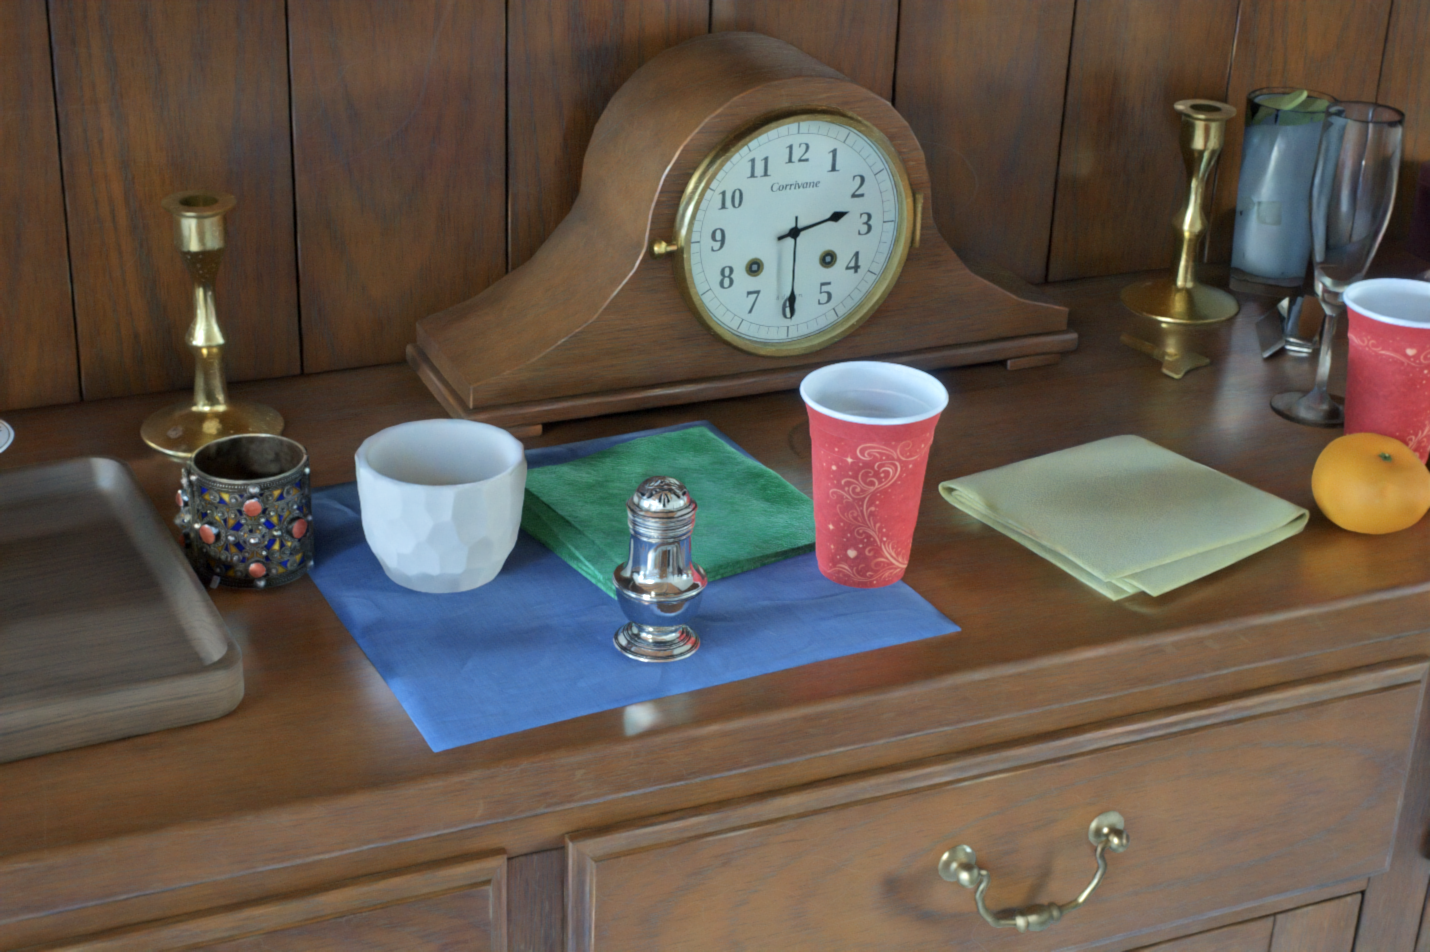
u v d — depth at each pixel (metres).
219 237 1.341
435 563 1.201
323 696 1.119
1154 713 1.262
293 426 1.414
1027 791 1.231
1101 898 1.289
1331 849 1.352
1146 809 1.274
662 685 1.139
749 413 1.458
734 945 1.191
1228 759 1.284
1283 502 1.325
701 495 1.325
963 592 1.244
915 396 1.244
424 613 1.198
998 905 1.258
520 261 1.518
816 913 1.205
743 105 1.378
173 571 1.184
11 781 1.041
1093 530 1.296
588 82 1.485
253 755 1.068
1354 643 1.269
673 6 1.487
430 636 1.176
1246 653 1.237
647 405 1.429
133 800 1.030
